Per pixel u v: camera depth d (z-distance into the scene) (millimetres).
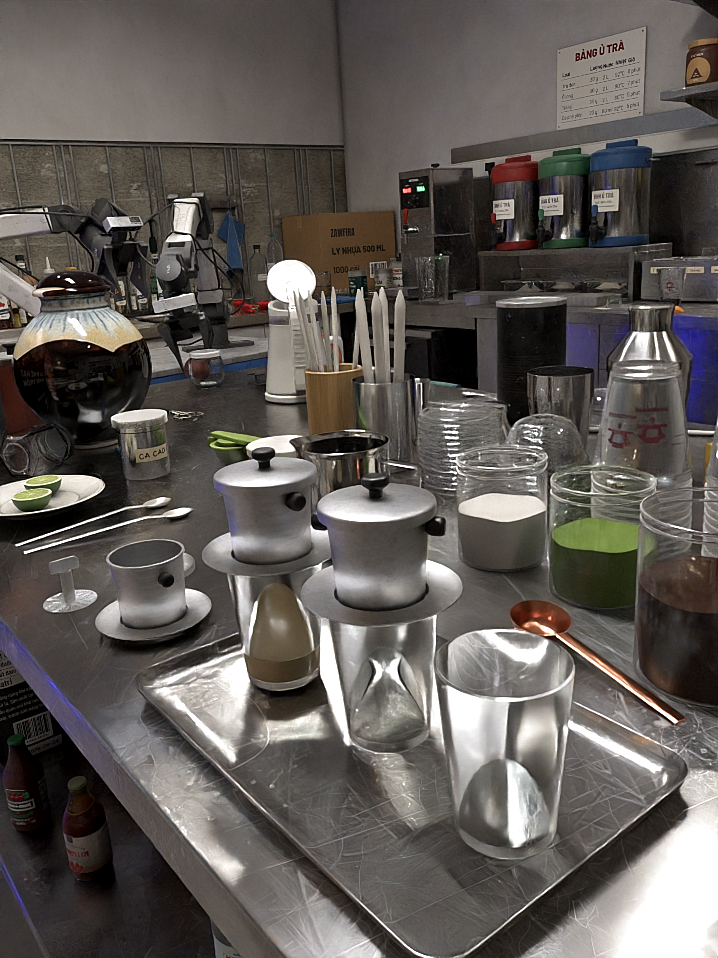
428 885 385
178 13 3708
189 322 1806
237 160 4026
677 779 440
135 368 1255
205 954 1118
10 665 1519
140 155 3731
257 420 1429
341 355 1784
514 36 3384
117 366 1227
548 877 385
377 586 448
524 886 381
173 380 1992
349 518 435
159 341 3104
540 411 998
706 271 2642
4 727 1535
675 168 2956
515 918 352
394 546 441
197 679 581
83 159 3579
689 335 2423
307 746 496
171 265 1771
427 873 392
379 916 367
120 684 587
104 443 1302
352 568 449
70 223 1874
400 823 427
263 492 506
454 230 3581
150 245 3718
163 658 620
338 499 462
